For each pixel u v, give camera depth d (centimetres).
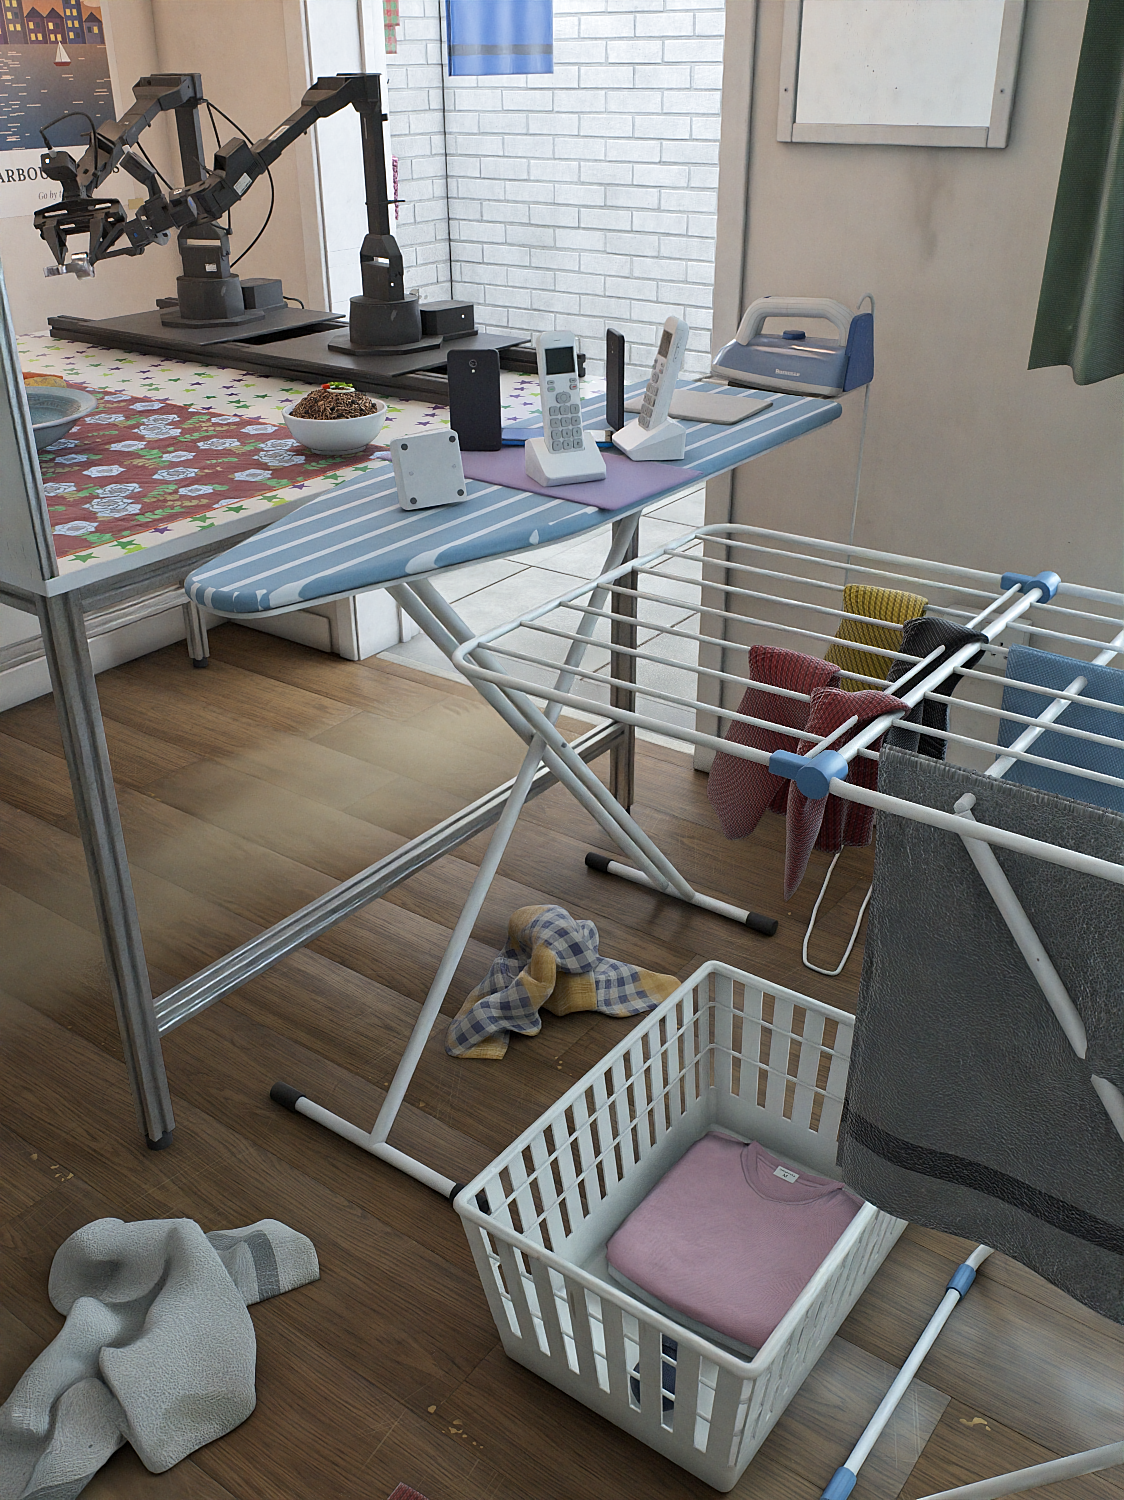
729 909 243.8
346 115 299.7
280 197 308.1
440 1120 199.8
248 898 252.9
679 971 231.4
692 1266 169.7
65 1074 209.7
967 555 242.1
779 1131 191.1
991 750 107.3
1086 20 185.5
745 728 127.3
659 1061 183.4
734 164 239.3
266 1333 166.8
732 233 244.4
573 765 202.3
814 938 239.5
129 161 216.7
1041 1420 155.1
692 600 387.2
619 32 450.4
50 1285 172.5
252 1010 223.3
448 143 507.4
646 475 175.7
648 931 242.0
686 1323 165.3
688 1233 174.3
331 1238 180.1
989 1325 166.7
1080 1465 114.6
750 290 248.0
